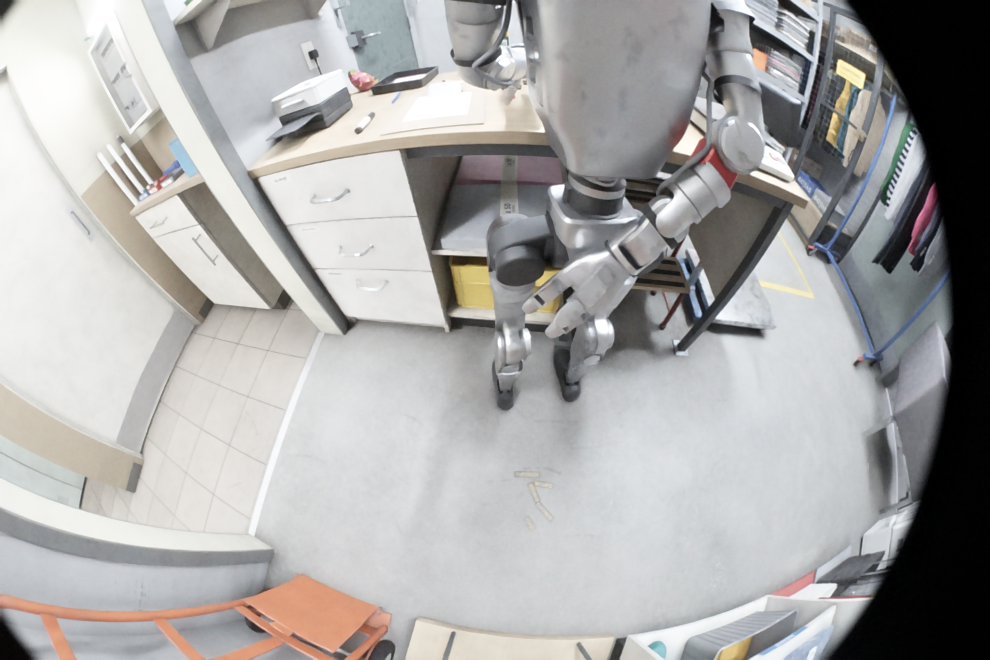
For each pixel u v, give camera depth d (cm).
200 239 97.1
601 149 25.6
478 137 50.3
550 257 44.6
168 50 29.9
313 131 71.2
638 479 73.6
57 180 50.5
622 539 64.1
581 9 13.6
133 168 90.7
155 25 22.8
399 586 69.6
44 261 53.3
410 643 54.3
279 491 93.0
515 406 98.1
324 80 61.4
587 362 75.5
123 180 87.0
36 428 43.3
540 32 17.6
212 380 128.8
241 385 123.7
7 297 33.3
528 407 96.9
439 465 91.6
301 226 82.7
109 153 73.4
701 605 37.9
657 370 92.2
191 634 32.5
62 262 64.0
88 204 70.4
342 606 59.5
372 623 61.5
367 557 76.5
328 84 63.4
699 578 45.0
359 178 64.7
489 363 109.1
